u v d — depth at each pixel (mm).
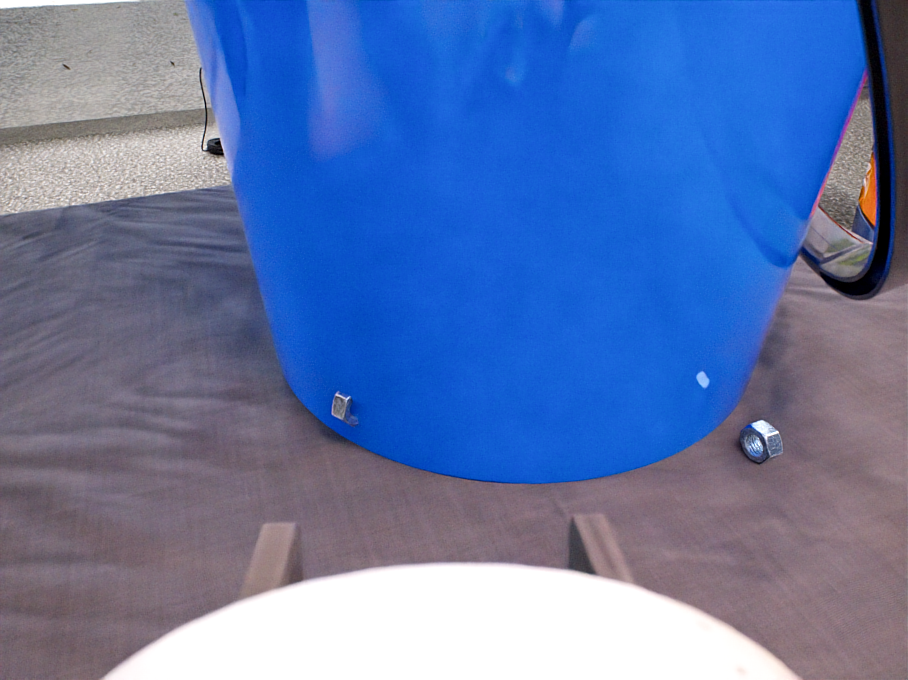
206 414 268
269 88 181
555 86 155
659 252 185
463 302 193
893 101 118
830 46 170
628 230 179
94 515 227
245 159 210
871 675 182
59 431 260
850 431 259
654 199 175
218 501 231
